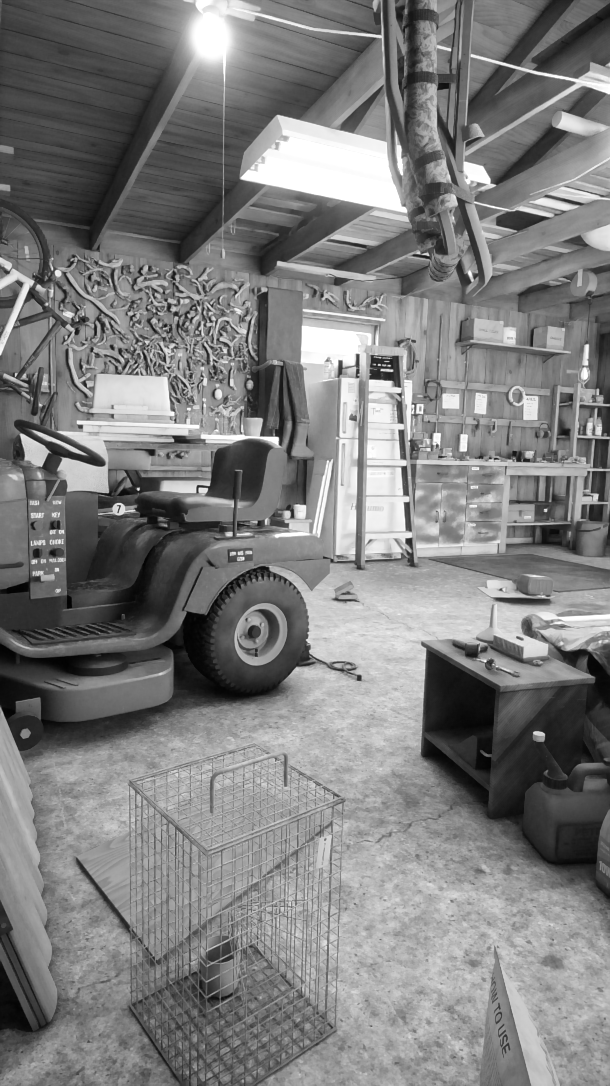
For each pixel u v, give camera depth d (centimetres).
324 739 231.1
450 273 223.1
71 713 218.2
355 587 498.1
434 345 701.8
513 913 145.1
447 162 191.8
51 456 254.3
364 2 270.0
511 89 325.0
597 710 189.7
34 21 287.7
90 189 472.9
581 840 162.3
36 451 309.9
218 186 461.4
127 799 188.0
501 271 651.2
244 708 257.1
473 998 122.0
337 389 590.6
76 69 323.5
